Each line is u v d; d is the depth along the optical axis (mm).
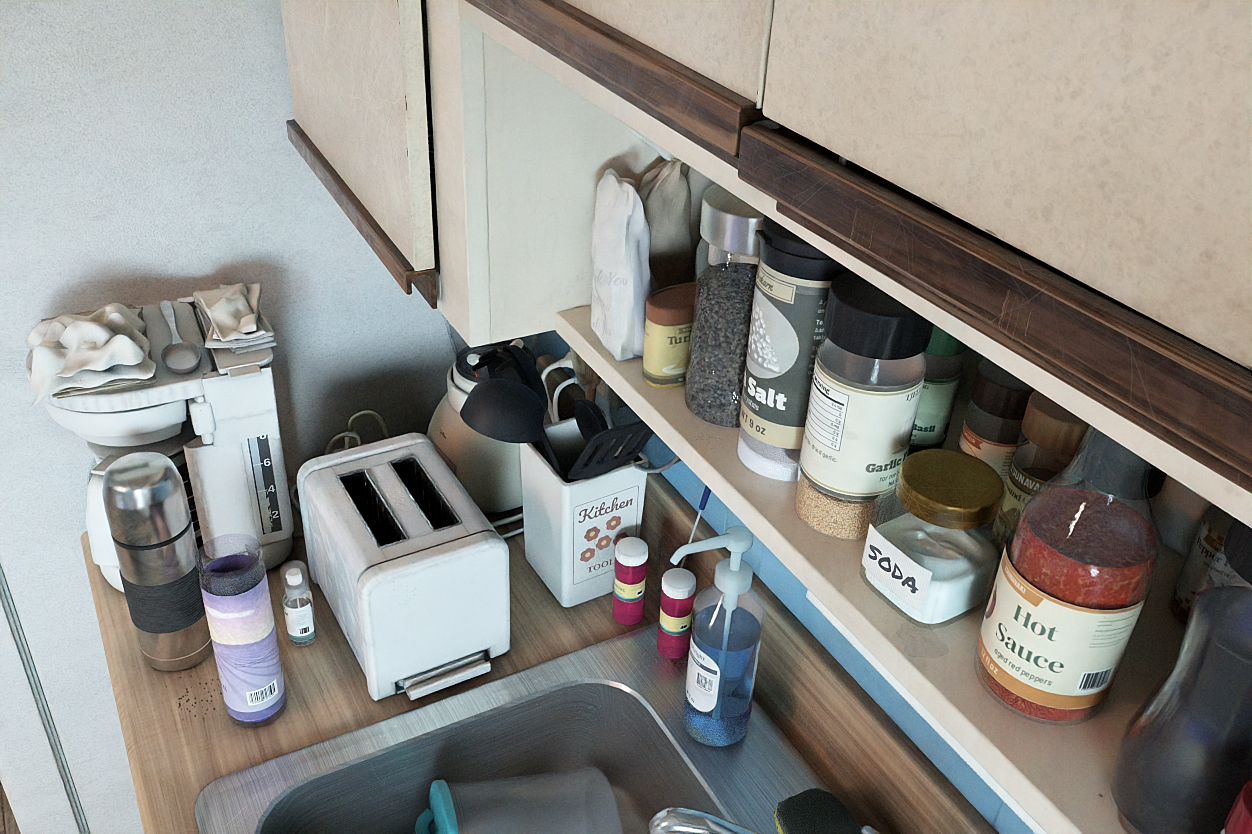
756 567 1209
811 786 1098
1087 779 560
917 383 654
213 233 1333
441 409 1437
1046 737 582
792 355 703
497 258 898
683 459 804
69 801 1657
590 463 1144
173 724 1136
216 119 1270
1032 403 645
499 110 834
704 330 782
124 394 1126
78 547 1454
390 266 963
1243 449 294
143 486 1072
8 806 2113
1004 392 665
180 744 1116
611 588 1319
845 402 656
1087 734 585
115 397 1124
